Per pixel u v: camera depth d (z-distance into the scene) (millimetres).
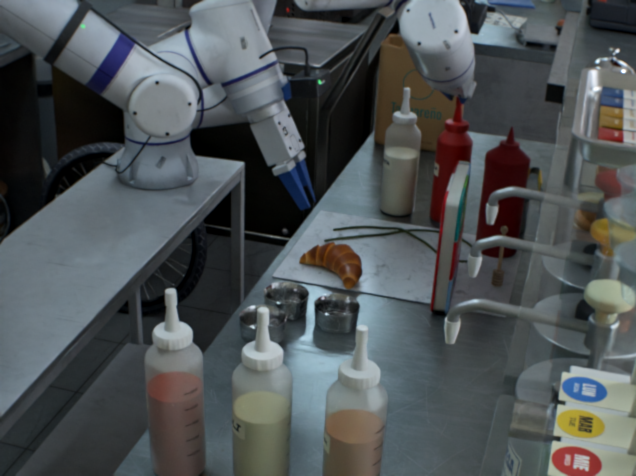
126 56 1351
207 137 2964
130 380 2509
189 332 1102
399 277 1668
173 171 2306
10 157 3295
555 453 465
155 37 2976
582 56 1508
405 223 1869
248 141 2930
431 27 1392
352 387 1041
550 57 3133
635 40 1645
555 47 3198
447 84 1541
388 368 1424
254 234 3082
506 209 1700
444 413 1331
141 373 2540
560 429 482
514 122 3280
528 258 1763
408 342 1489
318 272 1671
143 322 3253
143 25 3116
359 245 1770
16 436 2678
